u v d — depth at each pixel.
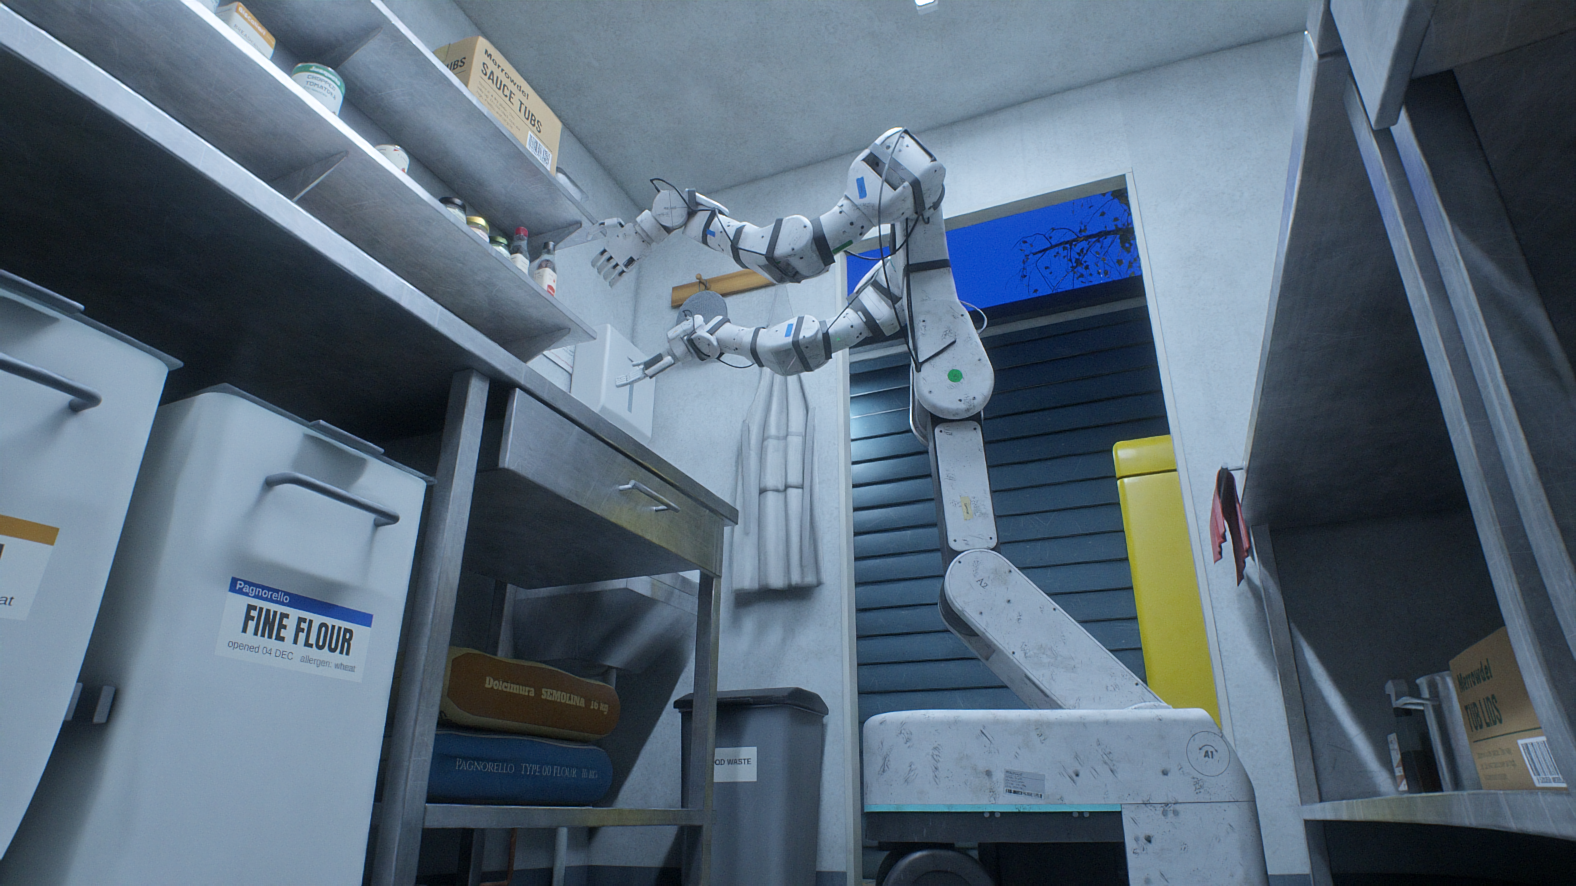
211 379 1.369
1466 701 1.258
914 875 1.273
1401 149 0.685
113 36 1.444
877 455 4.062
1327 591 1.984
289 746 0.970
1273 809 1.876
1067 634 1.531
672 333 2.371
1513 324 0.582
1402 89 0.622
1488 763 1.208
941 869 1.273
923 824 1.294
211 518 0.925
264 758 0.939
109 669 0.864
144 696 0.840
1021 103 2.803
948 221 2.771
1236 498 1.759
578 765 1.659
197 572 0.902
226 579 0.931
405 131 2.131
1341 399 1.425
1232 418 2.204
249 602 0.952
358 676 1.072
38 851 0.806
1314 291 1.131
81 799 0.811
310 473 1.051
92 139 0.873
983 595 1.568
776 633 2.482
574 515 1.586
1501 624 1.825
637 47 2.604
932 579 3.754
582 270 2.867
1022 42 2.580
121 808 0.803
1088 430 3.715
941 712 1.351
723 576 2.615
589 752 1.710
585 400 2.648
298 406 1.461
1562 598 0.537
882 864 1.692
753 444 2.669
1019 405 3.875
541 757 1.566
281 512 1.007
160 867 0.821
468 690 1.397
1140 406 3.664
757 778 2.041
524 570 1.942
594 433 1.561
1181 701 2.336
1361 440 1.580
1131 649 3.355
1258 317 2.267
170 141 0.892
